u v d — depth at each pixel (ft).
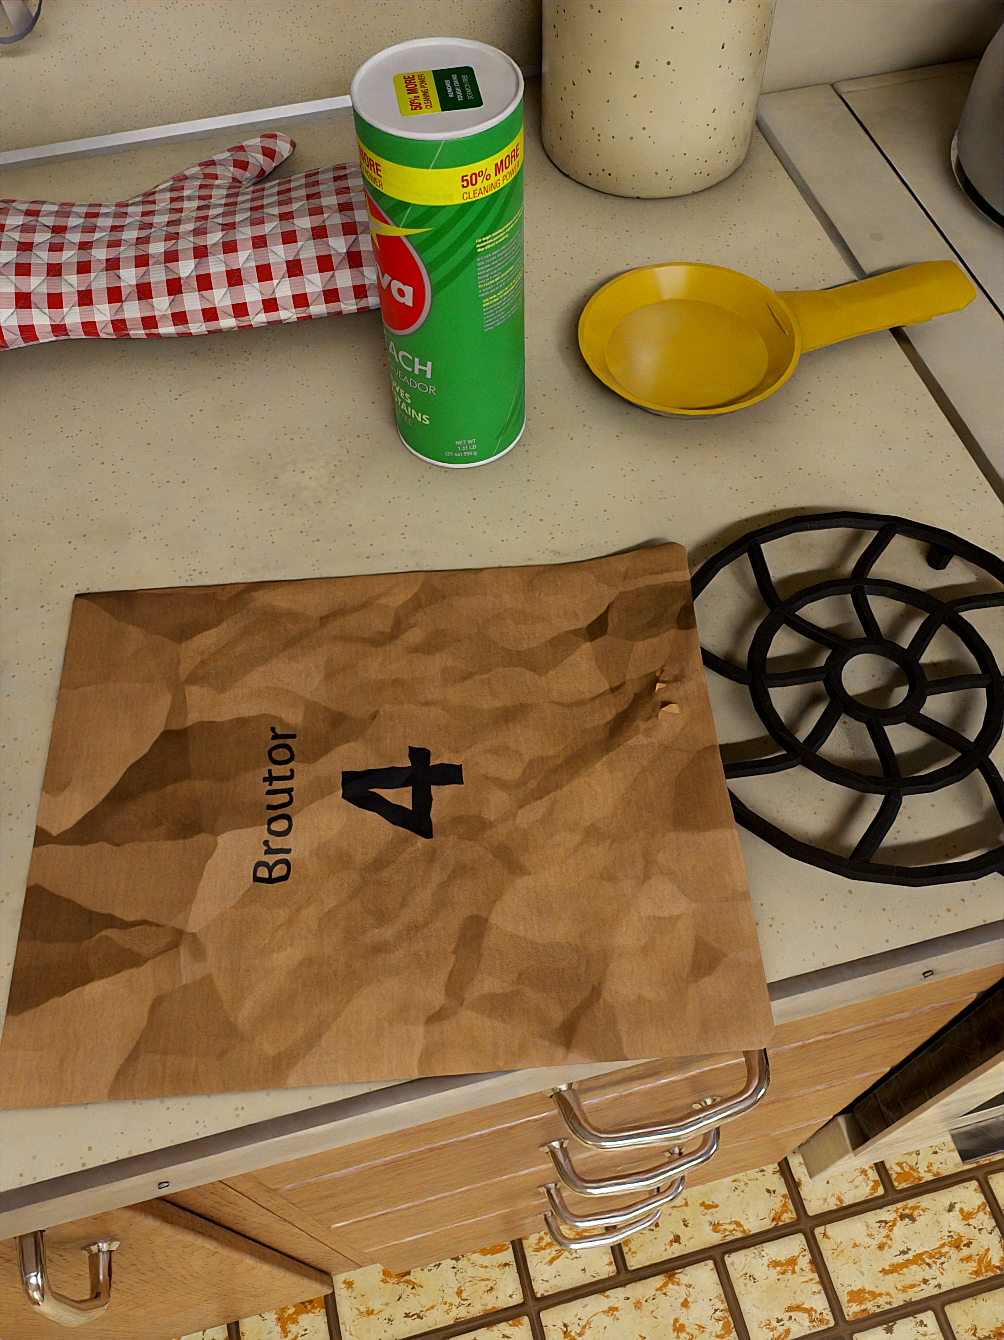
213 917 1.433
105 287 1.916
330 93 2.352
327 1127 1.303
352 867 1.466
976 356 2.004
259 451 1.865
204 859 1.474
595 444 1.860
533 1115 1.903
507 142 1.394
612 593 1.666
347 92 2.360
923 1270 3.847
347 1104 1.311
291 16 2.205
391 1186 2.135
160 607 1.687
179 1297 2.684
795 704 1.589
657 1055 1.329
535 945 1.406
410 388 1.716
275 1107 1.313
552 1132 2.092
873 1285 3.826
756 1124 2.750
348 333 2.013
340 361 1.975
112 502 1.812
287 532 1.772
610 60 1.979
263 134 2.248
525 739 1.562
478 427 1.761
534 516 1.780
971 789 1.514
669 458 1.840
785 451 1.844
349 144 2.316
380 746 1.561
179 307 1.917
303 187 2.031
